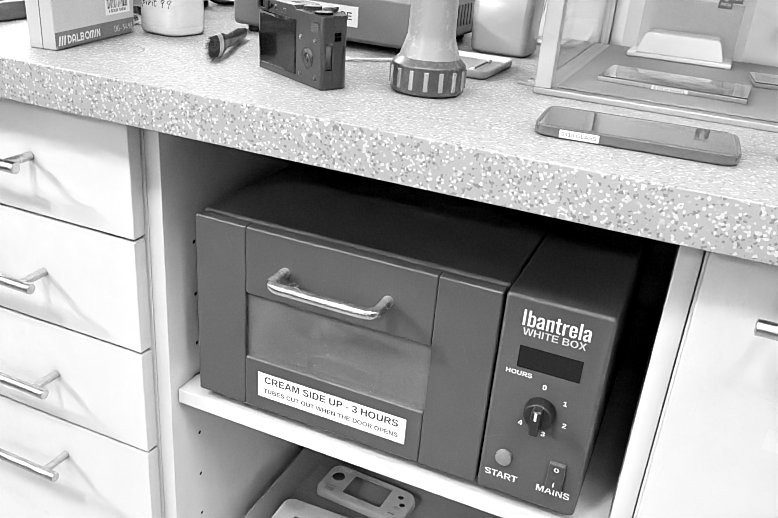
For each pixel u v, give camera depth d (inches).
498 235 30.76
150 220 31.21
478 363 27.79
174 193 31.26
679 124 26.45
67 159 30.78
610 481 31.30
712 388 23.35
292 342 35.40
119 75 26.79
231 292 31.35
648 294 45.24
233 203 31.74
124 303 32.41
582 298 26.24
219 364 33.09
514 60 35.38
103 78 26.55
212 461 39.40
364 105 25.53
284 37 27.97
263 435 44.22
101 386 34.95
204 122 25.50
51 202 32.02
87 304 33.36
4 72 28.33
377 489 48.38
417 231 30.51
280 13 27.86
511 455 28.59
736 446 23.70
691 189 20.04
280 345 35.09
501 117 25.46
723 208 19.86
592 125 24.33
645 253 34.43
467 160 22.23
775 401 22.71
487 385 27.97
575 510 29.62
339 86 27.33
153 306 32.99
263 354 32.48
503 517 29.93
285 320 37.17
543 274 27.76
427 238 29.94
